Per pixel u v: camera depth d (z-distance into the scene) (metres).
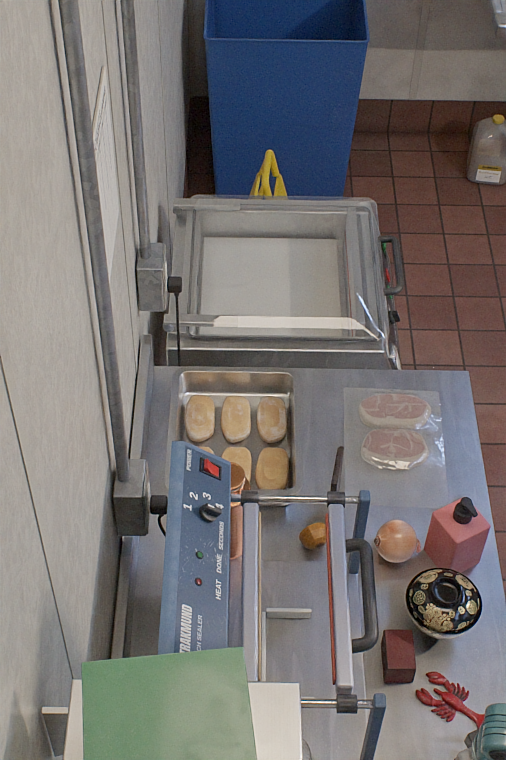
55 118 1.278
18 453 1.095
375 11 4.057
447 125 4.427
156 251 2.262
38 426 1.201
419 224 4.101
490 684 1.967
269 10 3.934
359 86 3.723
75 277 1.449
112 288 1.861
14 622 1.089
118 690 1.080
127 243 2.090
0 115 0.991
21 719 1.133
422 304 3.835
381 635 2.025
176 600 1.631
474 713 1.925
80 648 1.550
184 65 3.915
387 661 1.937
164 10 2.930
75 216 1.441
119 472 1.873
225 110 3.800
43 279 1.217
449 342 3.723
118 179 1.913
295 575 2.073
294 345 2.535
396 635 1.968
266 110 3.798
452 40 4.145
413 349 3.700
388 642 1.960
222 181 4.047
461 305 3.835
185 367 2.347
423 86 4.296
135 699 1.074
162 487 2.228
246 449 2.267
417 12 4.060
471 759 1.726
